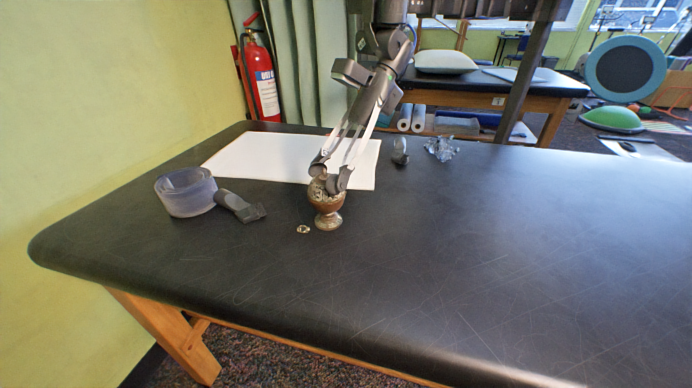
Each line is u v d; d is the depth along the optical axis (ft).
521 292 1.291
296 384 3.004
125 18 2.302
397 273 1.386
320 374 3.088
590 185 2.103
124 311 2.674
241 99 3.965
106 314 2.507
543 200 1.932
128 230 1.662
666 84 11.484
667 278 1.361
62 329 2.182
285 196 1.971
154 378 3.052
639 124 9.386
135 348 2.854
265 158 2.458
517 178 2.192
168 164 2.404
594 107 11.427
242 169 2.283
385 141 2.833
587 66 11.764
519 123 7.234
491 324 1.161
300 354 3.270
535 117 10.852
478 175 2.232
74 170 2.106
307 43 3.463
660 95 11.655
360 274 1.381
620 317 1.185
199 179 1.928
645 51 11.362
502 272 1.391
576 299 1.260
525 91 2.583
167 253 1.506
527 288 1.310
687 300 1.256
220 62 3.449
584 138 9.009
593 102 12.728
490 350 1.076
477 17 1.877
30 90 1.804
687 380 0.985
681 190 2.045
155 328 2.157
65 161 2.043
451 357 1.063
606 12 15.291
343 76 1.266
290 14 3.449
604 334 1.123
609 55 11.645
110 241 1.585
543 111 5.447
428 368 1.070
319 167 1.661
